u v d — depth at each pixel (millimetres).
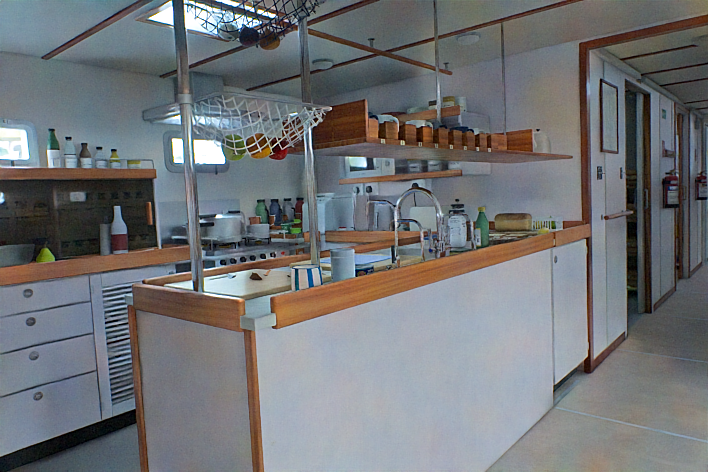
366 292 1510
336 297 1411
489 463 2184
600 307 3397
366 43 2968
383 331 1608
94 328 2567
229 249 3188
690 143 6179
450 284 1918
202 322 1341
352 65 3448
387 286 1588
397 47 3067
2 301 2267
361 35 2816
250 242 3654
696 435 2373
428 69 3662
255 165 4099
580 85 3104
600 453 2255
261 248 3364
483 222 2285
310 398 1368
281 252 3493
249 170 4054
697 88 4939
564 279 2867
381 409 1605
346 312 1474
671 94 5055
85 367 2537
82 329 2524
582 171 3140
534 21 2721
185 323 1426
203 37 2720
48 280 2424
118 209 2754
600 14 2660
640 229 4548
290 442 1315
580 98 3111
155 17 2432
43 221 2947
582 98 3103
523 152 2581
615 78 3610
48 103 2960
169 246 3244
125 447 2529
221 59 3152
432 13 2525
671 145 5259
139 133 3372
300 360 1338
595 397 2853
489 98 3498
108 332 2908
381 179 3636
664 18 2776
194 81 3403
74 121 3068
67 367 2474
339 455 1458
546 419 2612
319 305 1361
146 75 3404
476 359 2083
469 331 2035
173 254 2866
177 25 1386
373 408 1574
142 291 1537
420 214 3224
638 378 3100
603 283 3443
